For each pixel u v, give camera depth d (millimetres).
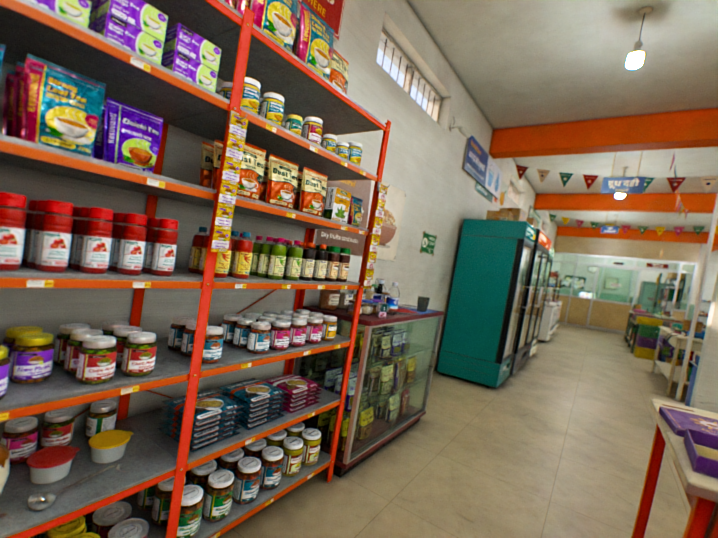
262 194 1313
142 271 1009
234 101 1039
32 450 1024
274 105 1194
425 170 3011
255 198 1198
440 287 3713
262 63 1253
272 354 1338
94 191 1137
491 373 3579
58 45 807
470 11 2413
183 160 1352
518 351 4138
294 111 1648
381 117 2366
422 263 3256
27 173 1001
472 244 3757
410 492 1783
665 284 10900
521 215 4297
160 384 997
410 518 1598
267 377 1896
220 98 1006
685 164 4665
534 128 4043
